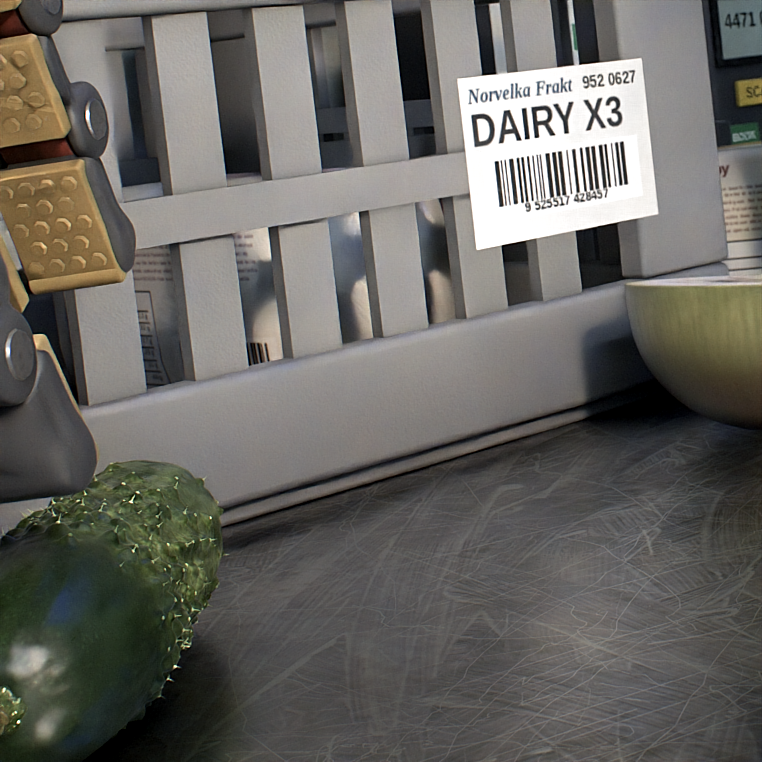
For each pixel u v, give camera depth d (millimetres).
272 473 494
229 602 418
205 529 385
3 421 287
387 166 526
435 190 538
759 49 1029
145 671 323
